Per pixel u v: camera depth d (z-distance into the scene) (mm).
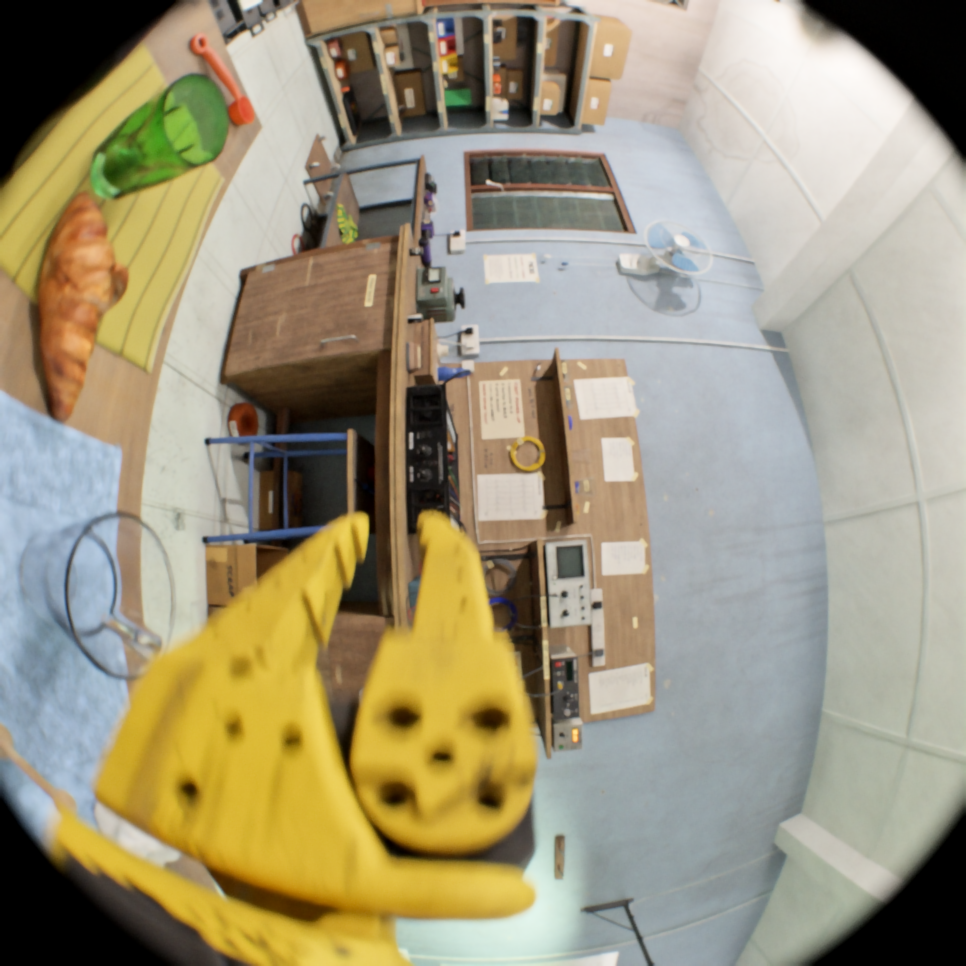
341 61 1756
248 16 423
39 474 142
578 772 1794
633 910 1542
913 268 957
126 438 235
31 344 125
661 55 1854
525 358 2202
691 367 2187
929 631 1036
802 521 2009
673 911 1510
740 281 2316
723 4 1021
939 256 753
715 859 1601
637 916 1525
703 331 2234
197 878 170
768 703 1816
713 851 1619
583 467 2068
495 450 2091
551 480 2059
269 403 1778
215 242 1309
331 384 1670
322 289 1496
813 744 1730
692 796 1727
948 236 640
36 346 130
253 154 1405
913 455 1226
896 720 1102
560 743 1479
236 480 1640
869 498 1584
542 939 1509
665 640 1917
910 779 814
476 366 2177
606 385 2147
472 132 2596
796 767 1707
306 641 81
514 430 2105
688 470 2076
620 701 1847
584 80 2014
